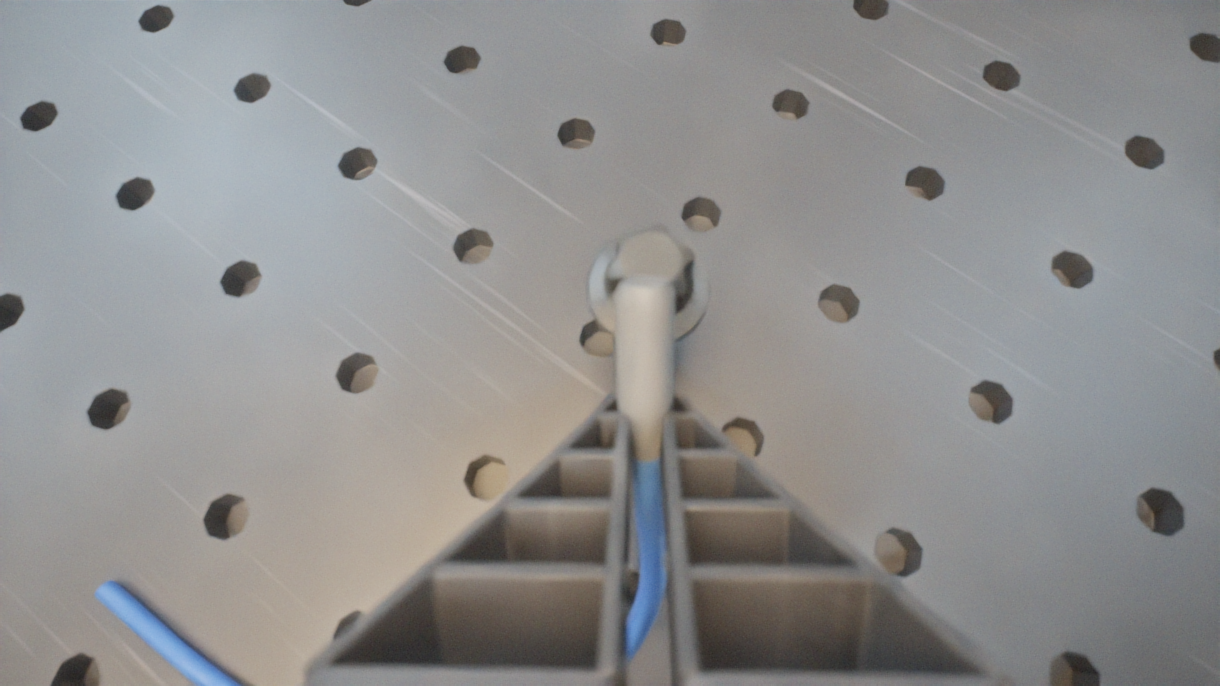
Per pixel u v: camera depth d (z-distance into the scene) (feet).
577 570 0.264
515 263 0.715
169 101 0.789
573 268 0.712
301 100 0.786
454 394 0.671
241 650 0.601
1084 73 0.777
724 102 0.774
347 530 0.632
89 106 0.789
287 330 0.696
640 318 0.367
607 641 0.227
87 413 0.673
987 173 0.738
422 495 0.641
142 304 0.708
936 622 0.232
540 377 0.675
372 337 0.692
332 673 0.218
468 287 0.707
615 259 0.461
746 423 0.672
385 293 0.707
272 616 0.609
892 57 0.789
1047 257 0.706
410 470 0.648
